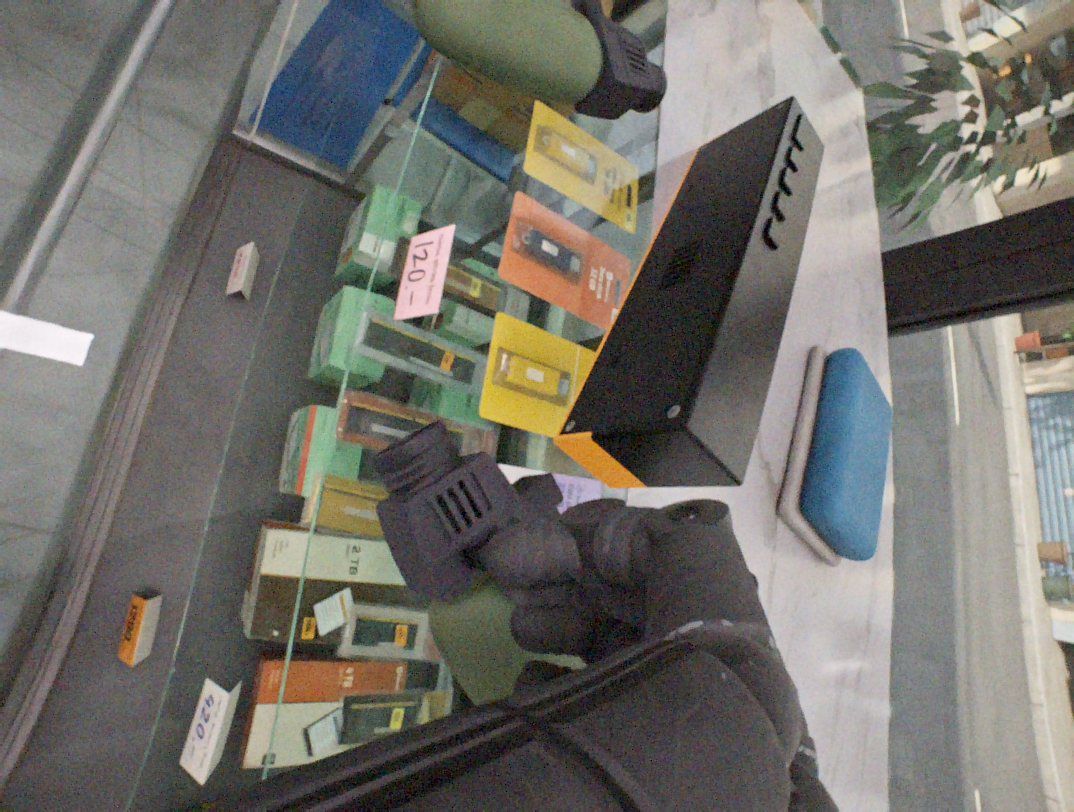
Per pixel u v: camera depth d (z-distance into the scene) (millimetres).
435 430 119
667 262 183
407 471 114
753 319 149
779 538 241
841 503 226
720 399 133
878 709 303
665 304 165
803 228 181
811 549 262
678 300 161
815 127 354
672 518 68
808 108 352
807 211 186
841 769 262
